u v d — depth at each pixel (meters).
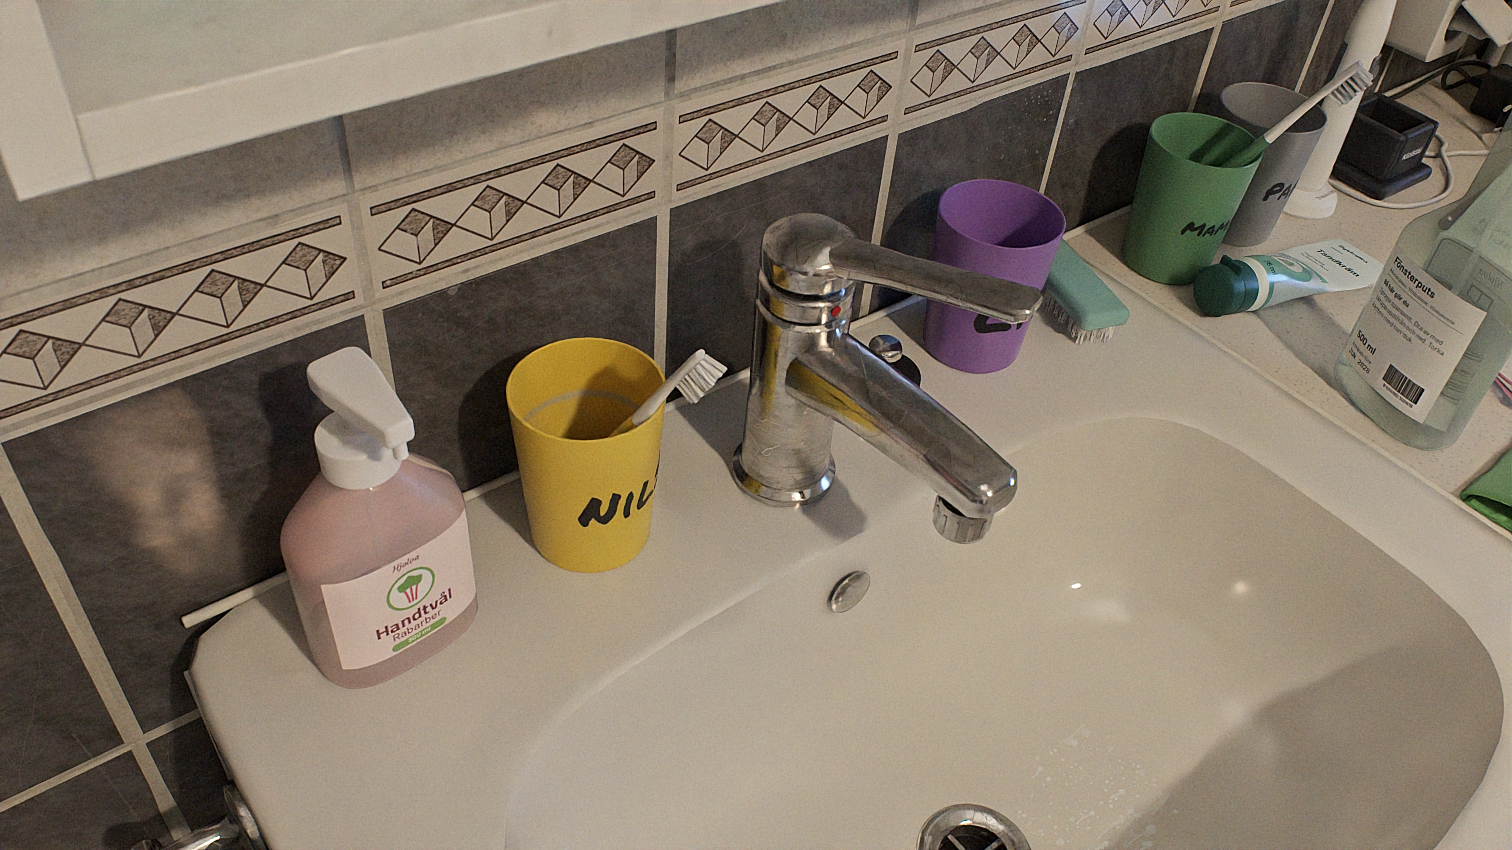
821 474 0.631
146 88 0.263
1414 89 1.068
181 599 0.545
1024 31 0.690
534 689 0.535
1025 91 0.725
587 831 0.579
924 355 0.730
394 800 0.490
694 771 0.630
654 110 0.553
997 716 0.704
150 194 0.428
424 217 0.508
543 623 0.562
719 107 0.577
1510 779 0.535
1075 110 0.771
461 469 0.611
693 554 0.600
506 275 0.555
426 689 0.531
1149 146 0.772
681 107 0.562
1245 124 0.793
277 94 0.277
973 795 0.666
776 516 0.624
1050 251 0.665
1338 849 0.635
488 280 0.550
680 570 0.592
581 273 0.584
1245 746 0.693
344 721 0.516
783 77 0.592
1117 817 0.661
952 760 0.681
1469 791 0.543
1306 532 0.673
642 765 0.597
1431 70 1.108
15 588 0.486
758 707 0.644
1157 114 0.839
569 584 0.580
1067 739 0.696
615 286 0.604
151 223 0.434
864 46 0.616
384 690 0.529
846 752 0.675
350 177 0.476
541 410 0.580
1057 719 0.706
